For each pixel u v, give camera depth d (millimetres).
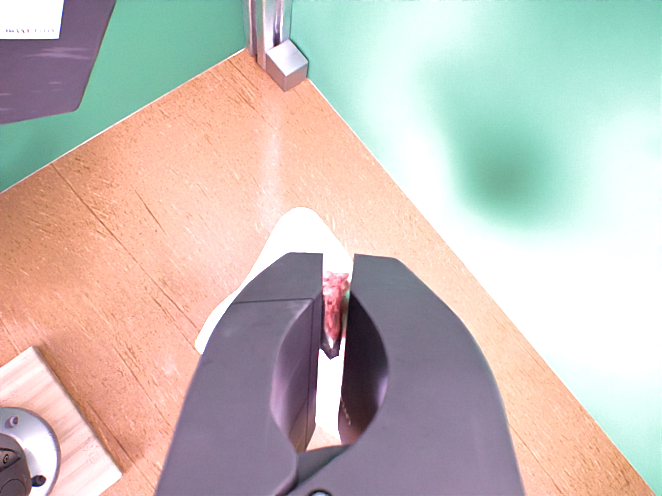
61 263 469
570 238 361
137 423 443
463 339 105
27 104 153
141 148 511
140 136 514
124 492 427
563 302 422
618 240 322
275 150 534
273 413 96
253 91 548
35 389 427
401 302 118
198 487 73
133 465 434
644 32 224
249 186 518
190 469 76
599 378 450
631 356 389
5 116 152
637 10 220
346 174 539
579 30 251
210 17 472
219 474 75
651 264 311
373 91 462
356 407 136
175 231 494
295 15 491
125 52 433
